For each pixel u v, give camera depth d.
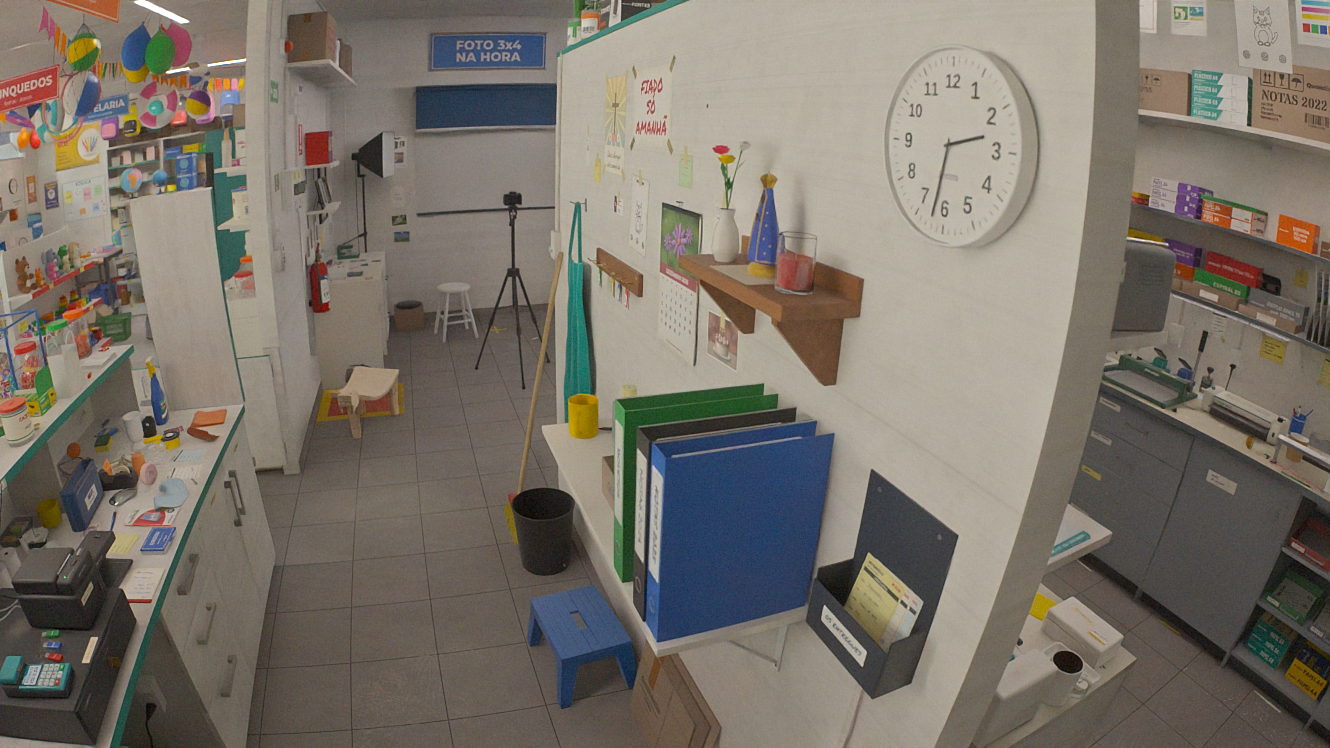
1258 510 1.842
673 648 1.069
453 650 2.323
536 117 6.050
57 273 3.407
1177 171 2.628
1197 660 2.020
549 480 3.599
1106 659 1.198
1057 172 0.603
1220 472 2.037
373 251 6.020
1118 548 2.567
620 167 1.984
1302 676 1.571
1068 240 0.604
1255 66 1.279
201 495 1.769
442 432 4.085
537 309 6.774
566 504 2.910
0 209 5.873
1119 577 2.611
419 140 5.820
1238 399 2.199
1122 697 1.938
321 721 1.887
